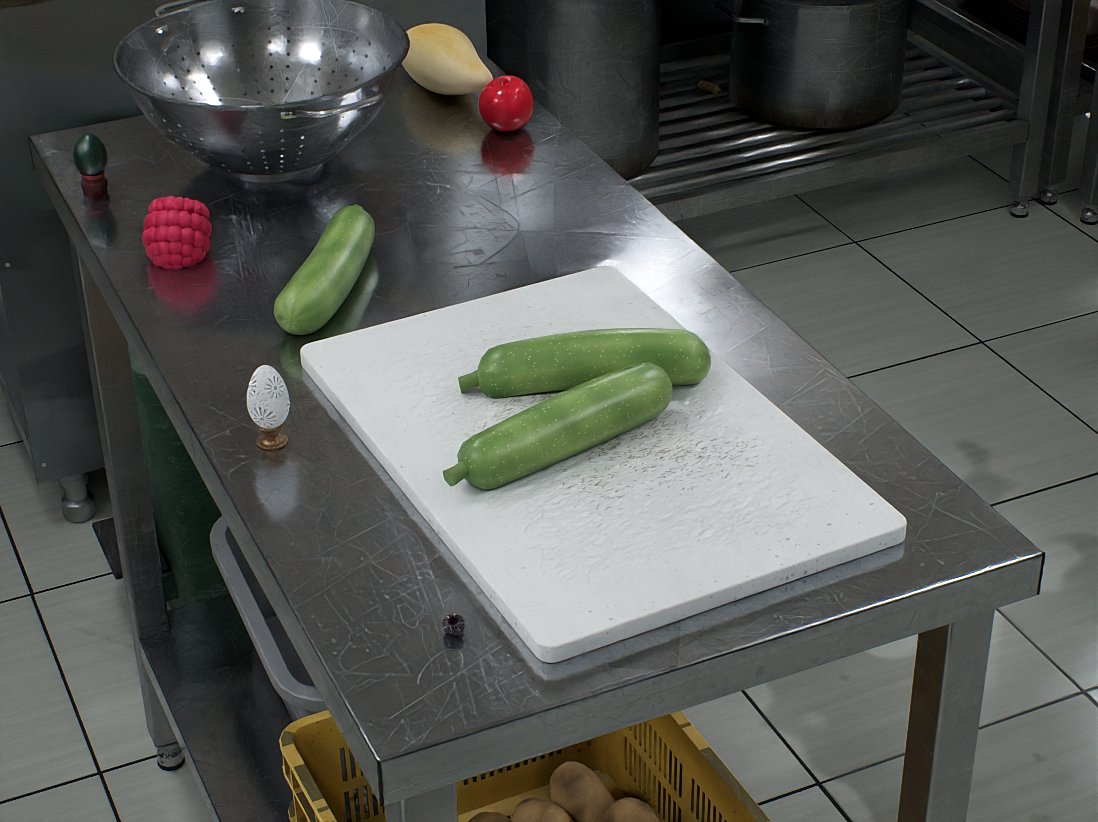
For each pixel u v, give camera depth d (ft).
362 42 6.609
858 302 11.302
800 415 5.164
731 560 4.558
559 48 10.569
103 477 9.908
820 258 11.754
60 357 8.976
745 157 11.472
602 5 10.498
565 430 4.840
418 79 6.882
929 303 11.281
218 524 7.478
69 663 8.688
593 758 6.982
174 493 8.108
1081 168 12.736
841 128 11.687
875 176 12.677
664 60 12.637
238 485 4.927
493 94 6.574
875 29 11.418
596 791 6.426
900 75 11.818
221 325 5.600
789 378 5.320
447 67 6.773
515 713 4.196
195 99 6.587
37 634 8.862
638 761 6.695
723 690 4.415
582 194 6.271
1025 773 8.023
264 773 7.037
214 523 7.493
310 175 6.413
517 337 5.426
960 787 5.076
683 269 5.844
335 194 6.294
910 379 10.592
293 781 6.225
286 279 5.823
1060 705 8.369
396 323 5.499
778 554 4.575
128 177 6.419
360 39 6.613
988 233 11.994
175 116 6.025
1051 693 8.435
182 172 6.445
